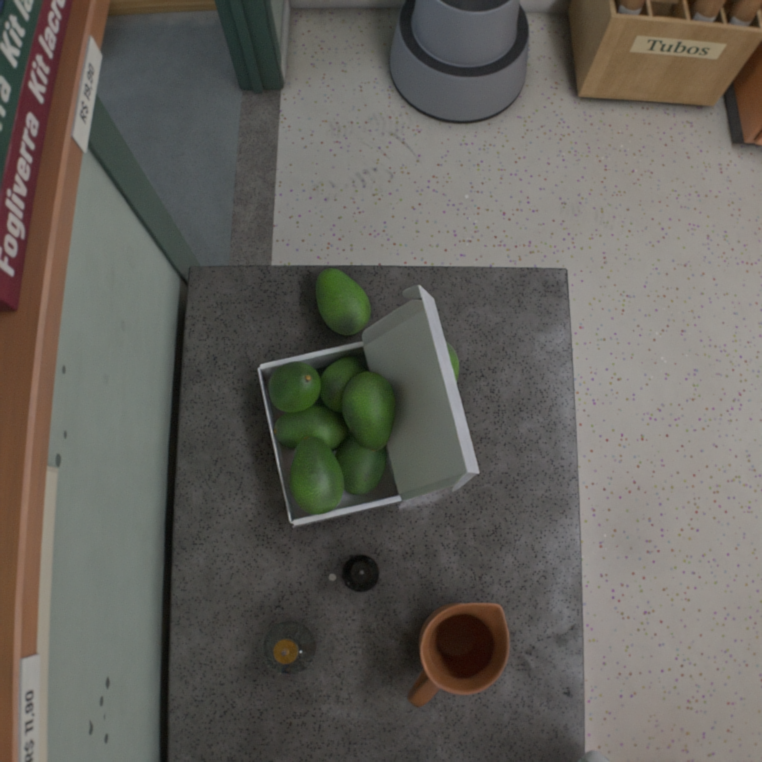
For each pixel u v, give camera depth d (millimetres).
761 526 1909
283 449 1023
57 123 331
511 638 978
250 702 955
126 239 860
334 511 946
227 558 993
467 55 1909
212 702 954
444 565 997
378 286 1076
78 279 720
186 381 1042
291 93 2146
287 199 2074
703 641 1845
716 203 2101
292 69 2164
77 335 721
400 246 2050
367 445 929
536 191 2094
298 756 942
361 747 946
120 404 850
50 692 640
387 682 964
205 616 977
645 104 2164
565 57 2193
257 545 998
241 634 973
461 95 2009
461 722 955
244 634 973
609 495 1920
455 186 2091
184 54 2172
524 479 1023
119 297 842
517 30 1979
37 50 312
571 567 999
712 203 2100
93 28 348
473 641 972
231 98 2140
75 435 718
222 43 2181
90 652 742
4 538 292
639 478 1930
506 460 1027
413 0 1994
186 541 997
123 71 2157
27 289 314
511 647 976
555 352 1061
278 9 2036
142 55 2170
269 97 2141
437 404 886
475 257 2048
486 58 1935
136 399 908
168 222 1011
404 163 2103
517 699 962
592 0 1926
